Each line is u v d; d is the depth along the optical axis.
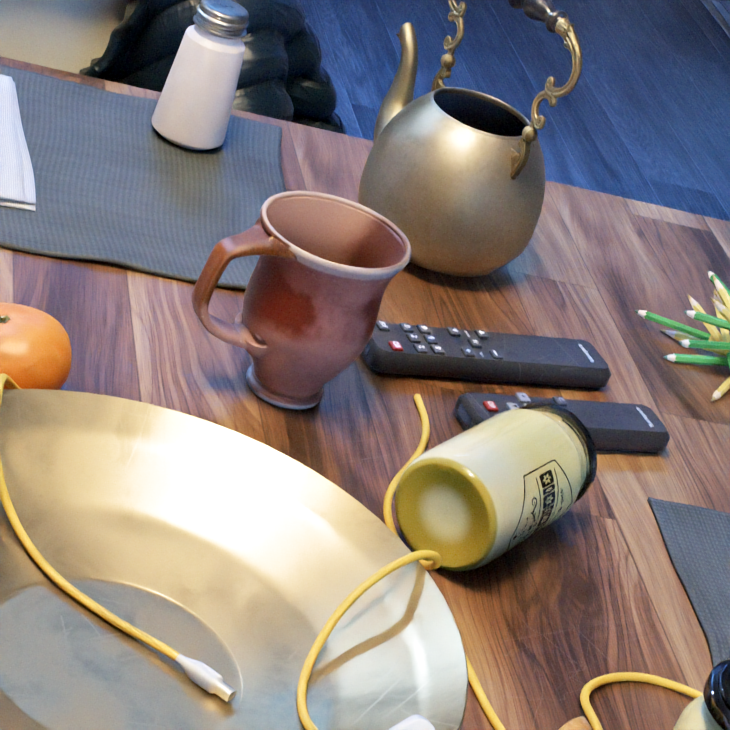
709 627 1.160
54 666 0.951
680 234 1.665
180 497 1.067
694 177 3.990
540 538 1.193
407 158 1.405
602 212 1.653
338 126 1.783
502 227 1.414
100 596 1.007
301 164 1.544
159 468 1.073
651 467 1.310
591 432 1.291
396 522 1.158
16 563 1.002
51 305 1.244
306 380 1.208
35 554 1.006
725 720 0.879
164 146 1.489
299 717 0.958
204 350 1.256
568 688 1.073
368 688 0.979
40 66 1.547
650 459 1.319
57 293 1.259
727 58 4.733
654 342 1.472
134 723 0.935
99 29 1.671
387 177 1.416
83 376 1.186
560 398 1.308
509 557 1.164
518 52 4.298
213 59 1.460
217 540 1.056
